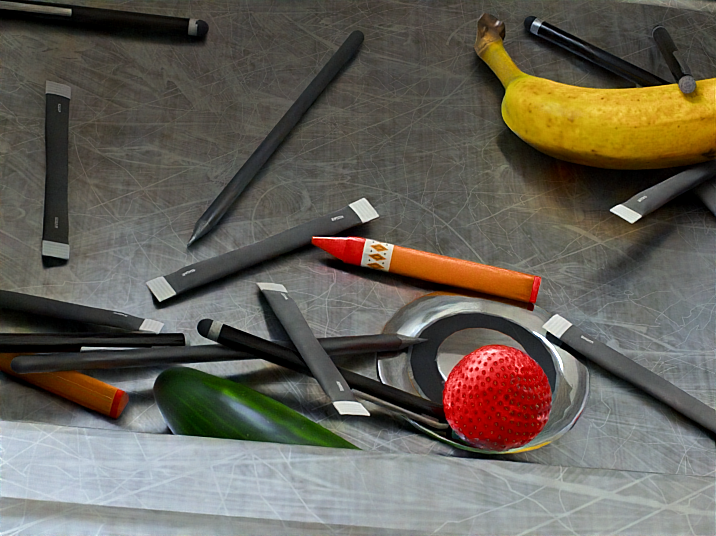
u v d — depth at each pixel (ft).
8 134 2.814
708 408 2.565
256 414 2.327
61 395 2.462
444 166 2.879
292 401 2.513
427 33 3.106
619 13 3.211
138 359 2.468
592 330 2.672
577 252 2.781
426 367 2.583
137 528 1.187
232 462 1.240
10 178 2.748
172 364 2.491
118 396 2.438
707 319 2.716
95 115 2.866
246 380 2.530
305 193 2.800
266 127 2.893
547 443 2.513
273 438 2.308
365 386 2.492
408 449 2.479
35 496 1.201
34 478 1.211
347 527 1.213
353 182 2.829
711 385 2.625
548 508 1.244
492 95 3.013
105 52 2.974
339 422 2.498
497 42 3.039
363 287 2.678
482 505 1.240
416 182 2.846
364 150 2.883
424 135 2.924
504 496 1.247
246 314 2.614
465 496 1.243
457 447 2.492
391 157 2.879
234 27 3.056
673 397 2.572
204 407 2.351
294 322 2.536
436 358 2.587
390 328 2.621
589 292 2.725
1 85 2.890
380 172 2.852
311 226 2.719
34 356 2.429
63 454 1.227
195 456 1.240
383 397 2.493
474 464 1.264
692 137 2.840
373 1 3.149
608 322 2.687
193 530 1.192
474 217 2.807
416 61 3.050
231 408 2.337
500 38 3.049
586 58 3.097
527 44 3.118
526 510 1.241
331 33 3.075
